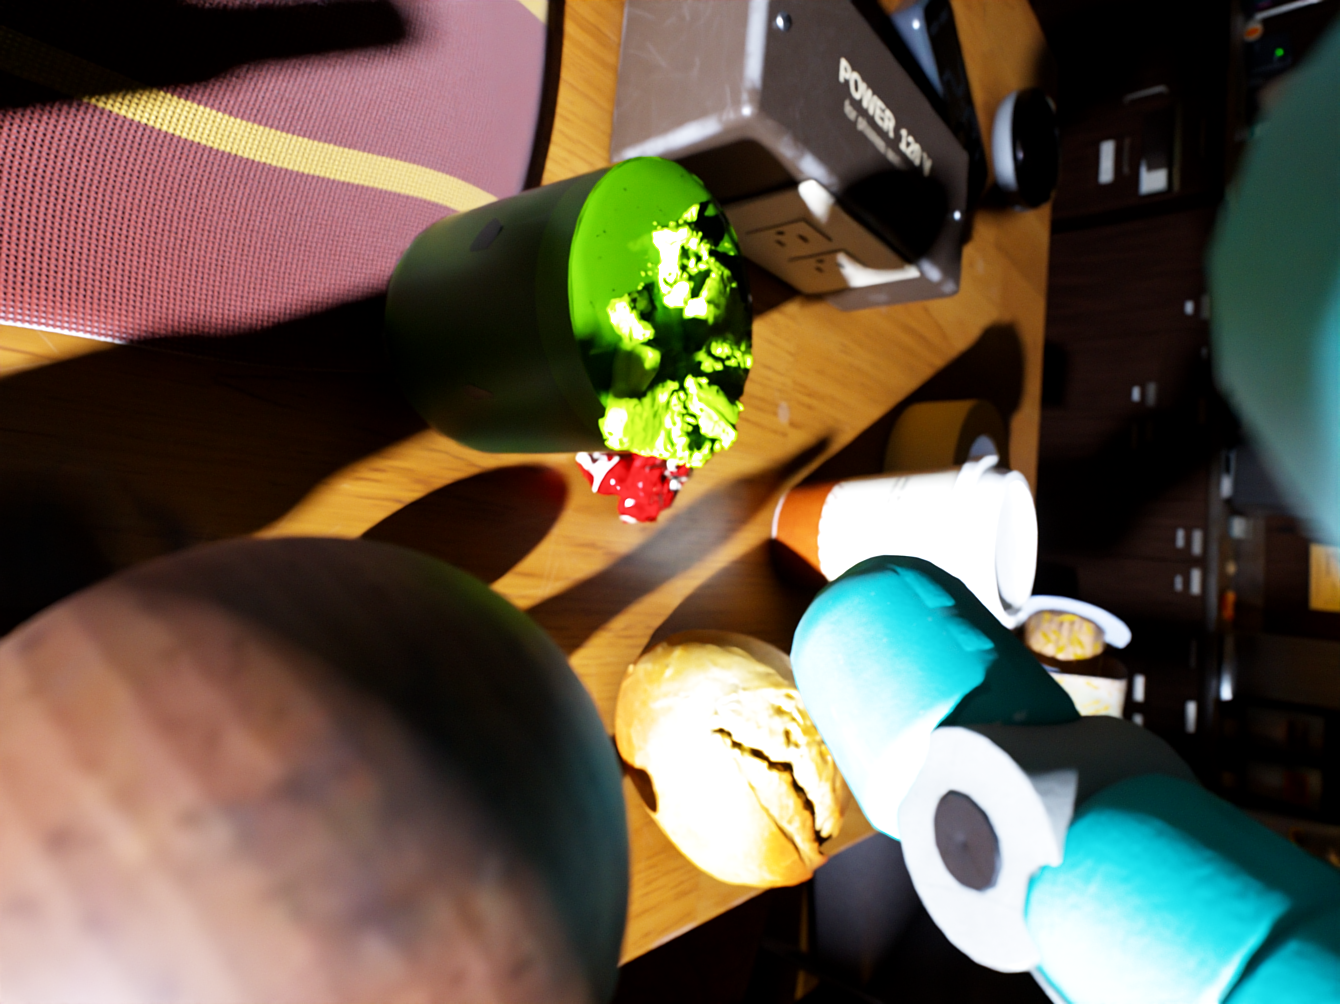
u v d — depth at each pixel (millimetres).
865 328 514
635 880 349
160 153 199
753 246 382
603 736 52
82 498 190
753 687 311
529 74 289
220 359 210
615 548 335
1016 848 62
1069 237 3109
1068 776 63
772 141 291
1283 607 3013
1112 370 2945
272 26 220
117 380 195
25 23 178
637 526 345
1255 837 55
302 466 231
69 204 184
